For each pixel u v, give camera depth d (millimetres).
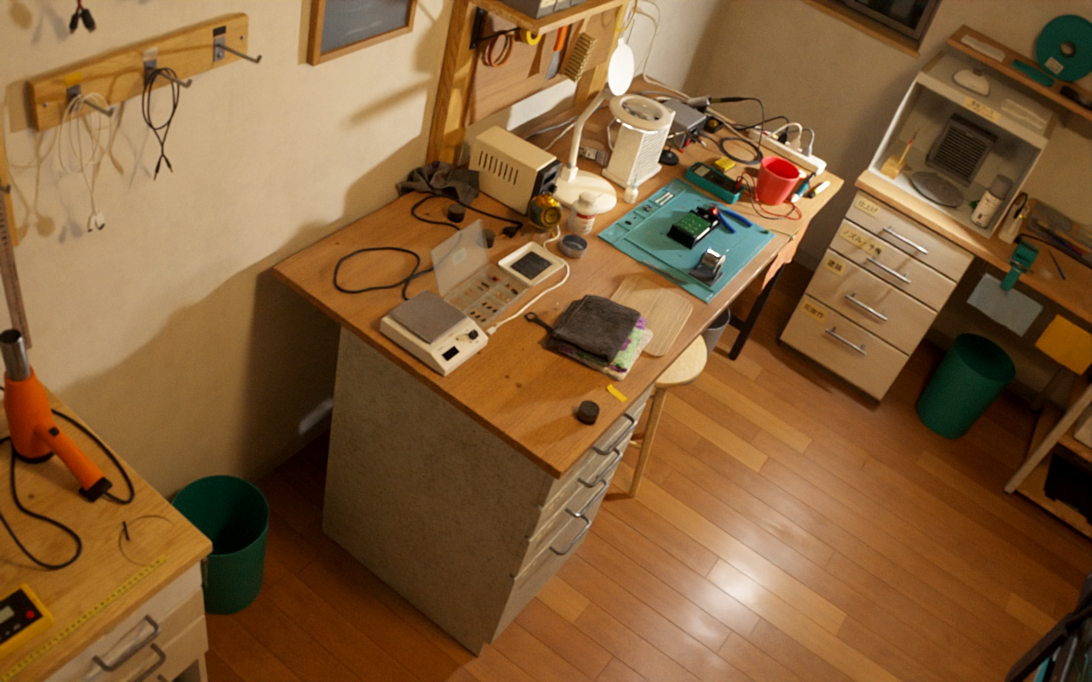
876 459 2846
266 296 1881
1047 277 2504
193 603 1380
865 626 2357
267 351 1998
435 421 1720
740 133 2639
